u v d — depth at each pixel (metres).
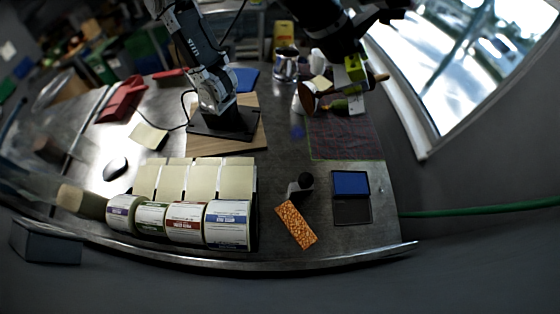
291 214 0.386
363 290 0.173
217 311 0.131
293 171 0.449
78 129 0.509
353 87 0.193
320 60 0.567
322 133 0.505
